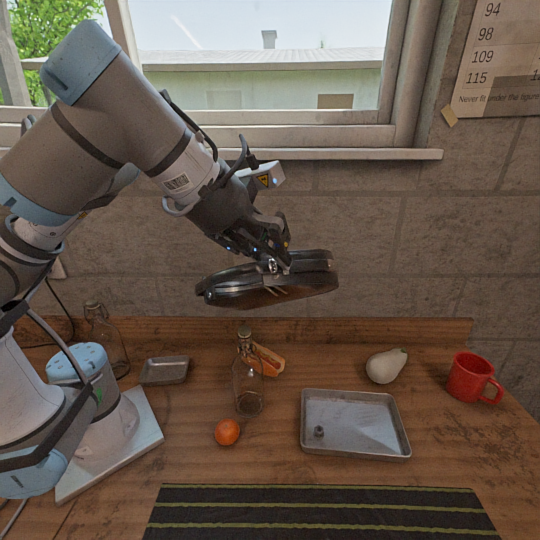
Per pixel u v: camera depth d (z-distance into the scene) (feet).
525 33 1.779
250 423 2.045
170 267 2.562
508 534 1.482
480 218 2.317
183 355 2.582
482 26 1.763
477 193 2.229
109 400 1.738
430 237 2.397
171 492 1.643
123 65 0.697
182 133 0.832
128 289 2.677
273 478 1.708
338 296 2.676
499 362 3.020
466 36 1.796
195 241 2.446
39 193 0.772
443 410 2.130
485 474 1.731
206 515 1.542
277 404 2.193
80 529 1.506
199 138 0.896
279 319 2.725
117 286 2.664
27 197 0.771
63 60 0.630
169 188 0.902
